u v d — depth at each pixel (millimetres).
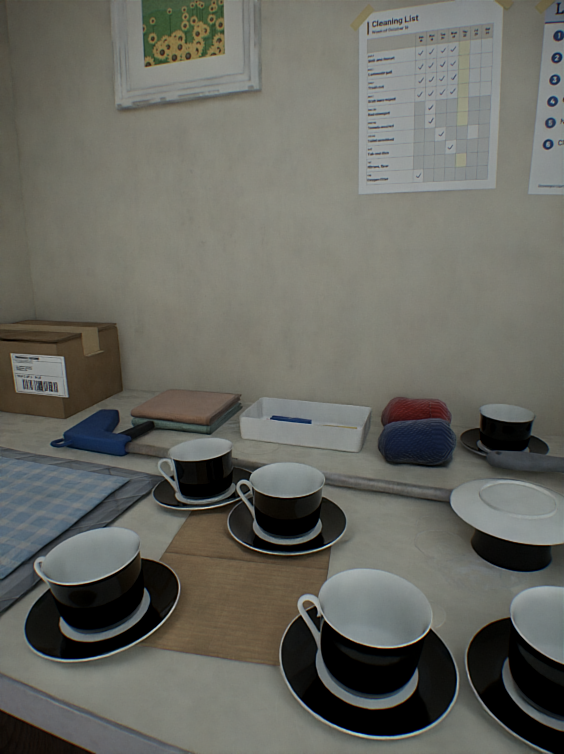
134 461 731
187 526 553
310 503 506
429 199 796
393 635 380
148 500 619
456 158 766
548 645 366
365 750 303
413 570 481
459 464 712
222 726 321
